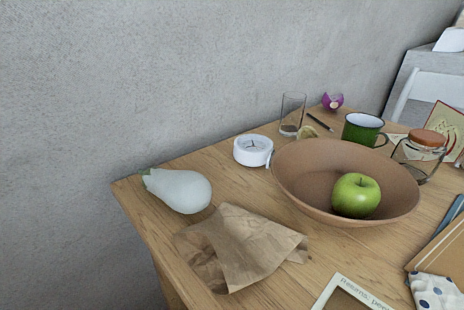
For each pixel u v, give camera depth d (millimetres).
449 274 358
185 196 406
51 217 504
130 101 500
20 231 479
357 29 893
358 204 411
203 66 568
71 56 407
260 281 355
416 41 1276
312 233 426
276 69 723
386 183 485
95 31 412
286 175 511
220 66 597
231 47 593
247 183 535
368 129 576
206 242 408
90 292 657
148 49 477
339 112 854
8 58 364
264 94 738
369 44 994
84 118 460
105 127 492
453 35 1114
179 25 493
